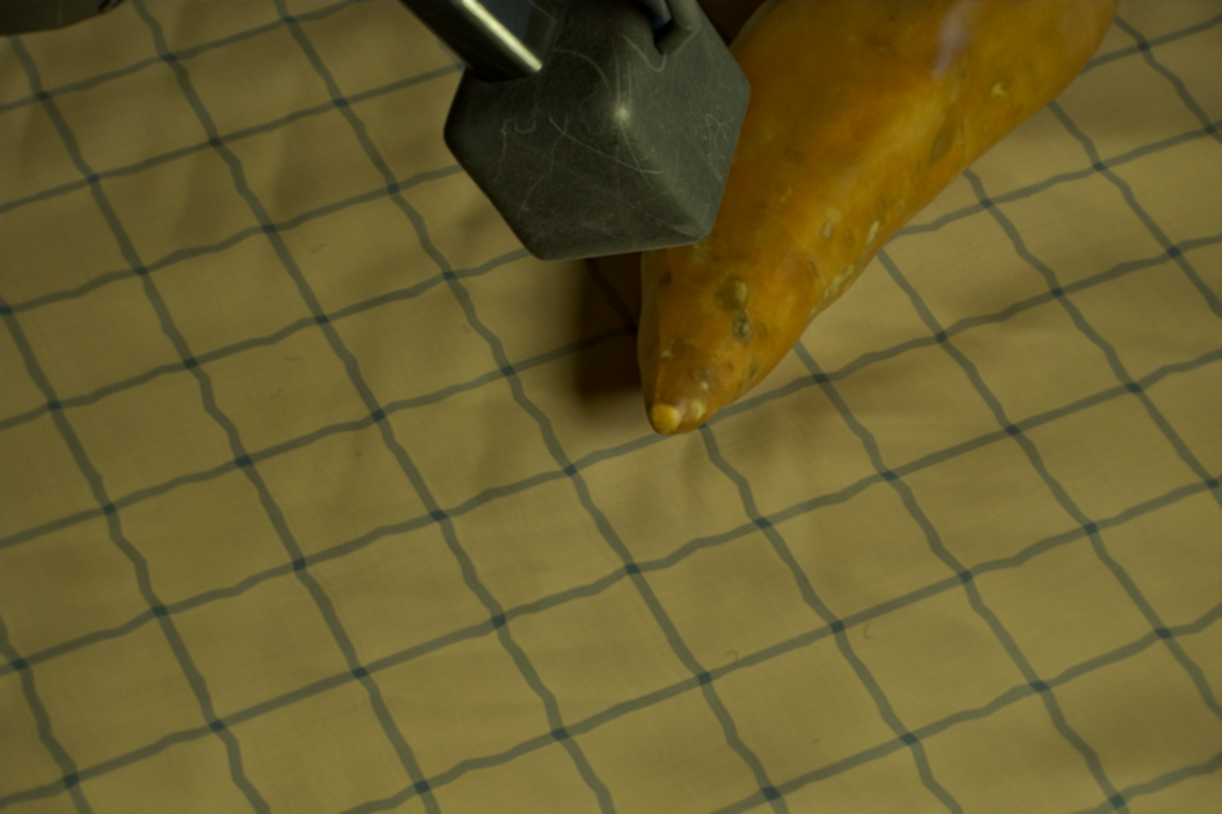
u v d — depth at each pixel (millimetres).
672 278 654
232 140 723
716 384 643
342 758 617
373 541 651
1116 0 729
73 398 672
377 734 621
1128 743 627
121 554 647
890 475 668
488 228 709
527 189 354
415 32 748
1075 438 677
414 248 704
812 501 663
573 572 648
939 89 680
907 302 700
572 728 624
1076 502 666
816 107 669
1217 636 645
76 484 658
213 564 646
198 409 672
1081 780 621
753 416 677
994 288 704
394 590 644
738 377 647
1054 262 710
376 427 671
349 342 686
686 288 650
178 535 650
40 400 672
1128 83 748
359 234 706
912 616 645
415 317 691
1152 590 652
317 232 706
